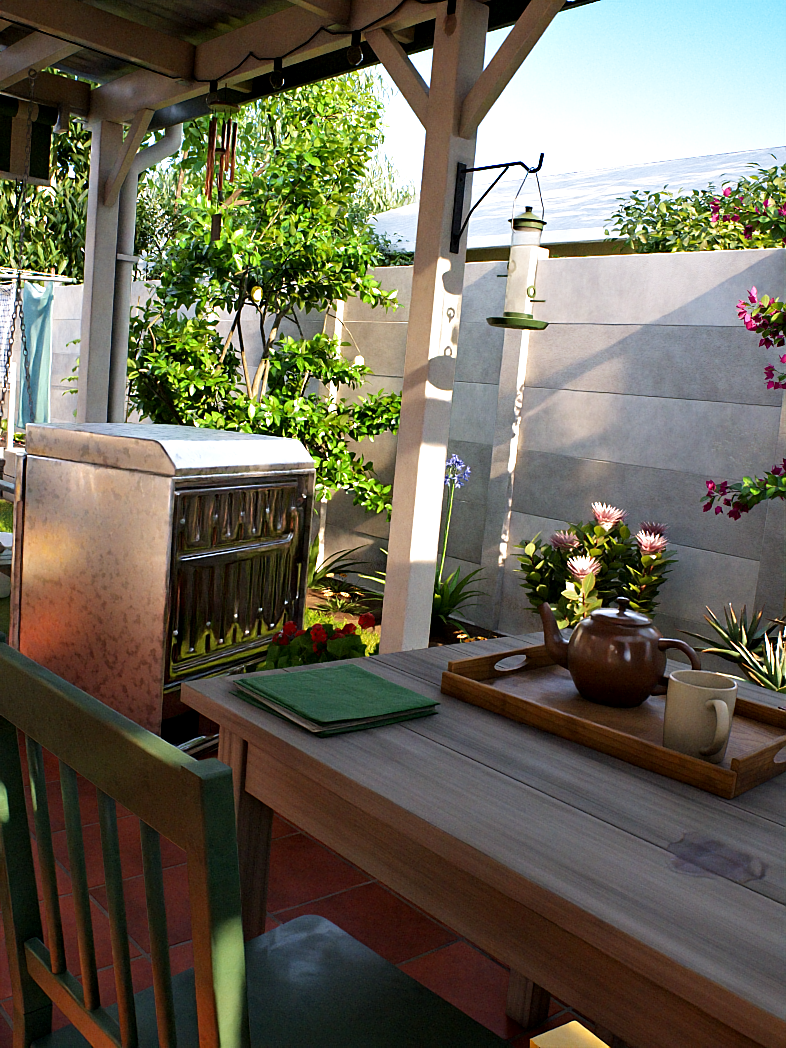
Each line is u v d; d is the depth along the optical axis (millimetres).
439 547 5351
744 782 1106
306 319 6232
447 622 5126
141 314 7935
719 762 1177
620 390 4434
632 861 918
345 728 1202
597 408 4534
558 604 3811
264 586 3173
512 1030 1830
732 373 4013
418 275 2498
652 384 4305
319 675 1373
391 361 5618
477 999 1918
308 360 4694
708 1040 786
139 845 2422
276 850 2465
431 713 1291
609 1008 861
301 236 5035
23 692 879
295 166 4793
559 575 4259
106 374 4071
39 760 907
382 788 1039
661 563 3959
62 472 2869
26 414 6046
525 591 4892
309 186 5470
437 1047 1082
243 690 1298
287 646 2840
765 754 1136
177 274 4721
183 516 2768
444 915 1020
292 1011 1123
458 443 5224
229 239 4409
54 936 947
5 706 920
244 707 1255
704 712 1155
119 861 819
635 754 1170
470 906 990
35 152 3927
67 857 2327
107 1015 901
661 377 4270
